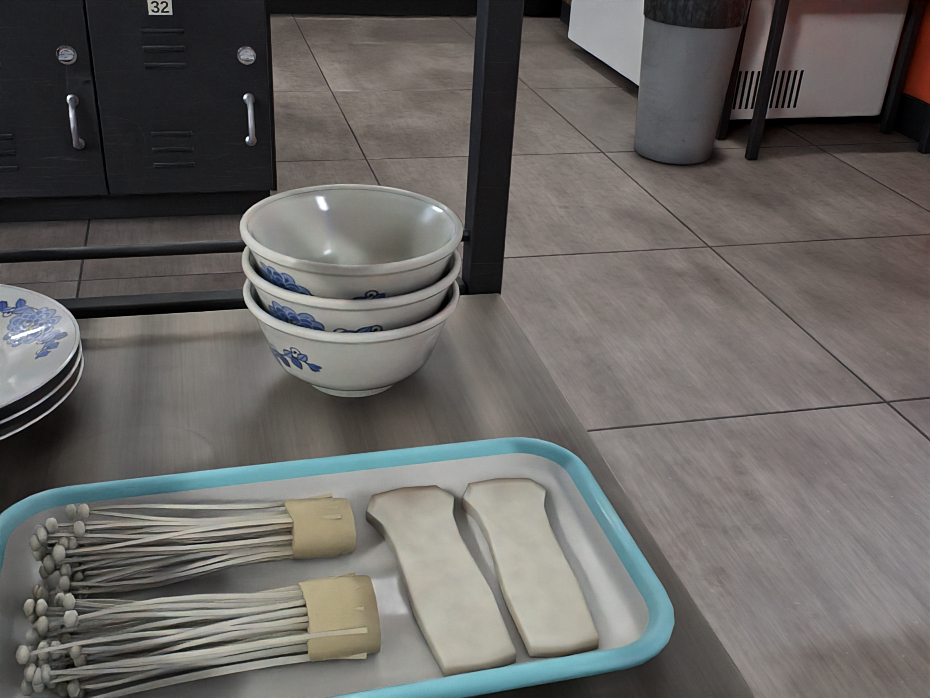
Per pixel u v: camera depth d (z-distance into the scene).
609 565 0.415
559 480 0.463
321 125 2.652
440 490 0.451
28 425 0.463
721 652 0.390
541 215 2.181
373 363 0.501
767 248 2.087
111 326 0.588
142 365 0.552
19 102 1.842
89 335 0.577
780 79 2.735
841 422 1.514
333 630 0.360
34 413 0.476
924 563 1.242
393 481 0.457
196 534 0.391
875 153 2.694
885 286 1.952
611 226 2.147
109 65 1.849
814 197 2.372
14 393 0.463
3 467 0.467
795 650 1.102
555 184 2.357
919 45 2.776
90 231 1.974
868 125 2.926
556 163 2.489
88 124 1.888
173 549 0.386
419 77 3.135
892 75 2.888
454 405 0.533
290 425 0.509
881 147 2.744
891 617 1.156
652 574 0.397
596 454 0.501
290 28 3.625
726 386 1.588
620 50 3.126
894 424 1.517
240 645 0.351
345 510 0.412
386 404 0.531
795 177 2.491
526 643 0.378
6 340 0.520
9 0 1.761
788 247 2.097
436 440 0.504
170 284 1.792
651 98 2.482
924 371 1.665
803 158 2.626
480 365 0.572
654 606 0.384
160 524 0.391
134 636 0.347
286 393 0.535
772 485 1.365
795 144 2.730
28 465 0.469
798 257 2.054
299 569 0.411
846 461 1.425
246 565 0.411
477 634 0.376
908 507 1.339
